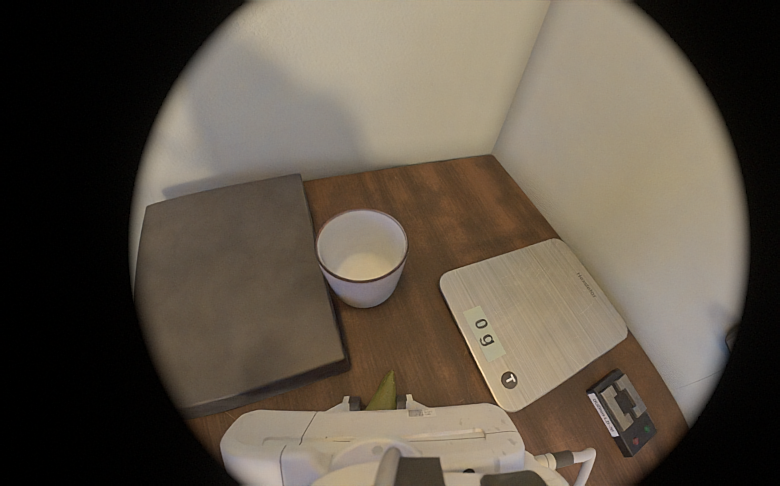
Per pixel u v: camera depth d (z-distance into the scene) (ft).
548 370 0.938
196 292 0.751
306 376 0.731
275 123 1.065
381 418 0.615
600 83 1.033
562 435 0.864
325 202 1.269
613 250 1.183
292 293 0.820
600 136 1.105
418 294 1.083
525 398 0.867
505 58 1.271
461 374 0.934
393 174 1.476
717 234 0.784
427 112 1.350
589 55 1.034
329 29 0.879
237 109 0.948
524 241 1.369
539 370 0.932
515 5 1.063
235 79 0.862
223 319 0.727
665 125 0.859
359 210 0.916
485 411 0.665
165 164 0.945
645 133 0.933
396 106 1.252
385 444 0.462
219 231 0.889
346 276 1.039
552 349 0.989
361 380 0.861
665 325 1.022
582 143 1.193
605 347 1.033
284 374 0.684
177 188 1.055
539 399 0.927
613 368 1.047
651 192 0.972
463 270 1.122
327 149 1.276
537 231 1.430
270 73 0.907
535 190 1.534
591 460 0.541
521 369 0.924
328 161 1.332
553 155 1.360
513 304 1.072
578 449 0.842
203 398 0.596
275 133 1.098
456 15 1.017
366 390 0.846
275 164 1.212
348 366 0.834
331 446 0.502
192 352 0.653
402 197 1.385
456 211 1.401
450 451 0.498
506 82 1.392
